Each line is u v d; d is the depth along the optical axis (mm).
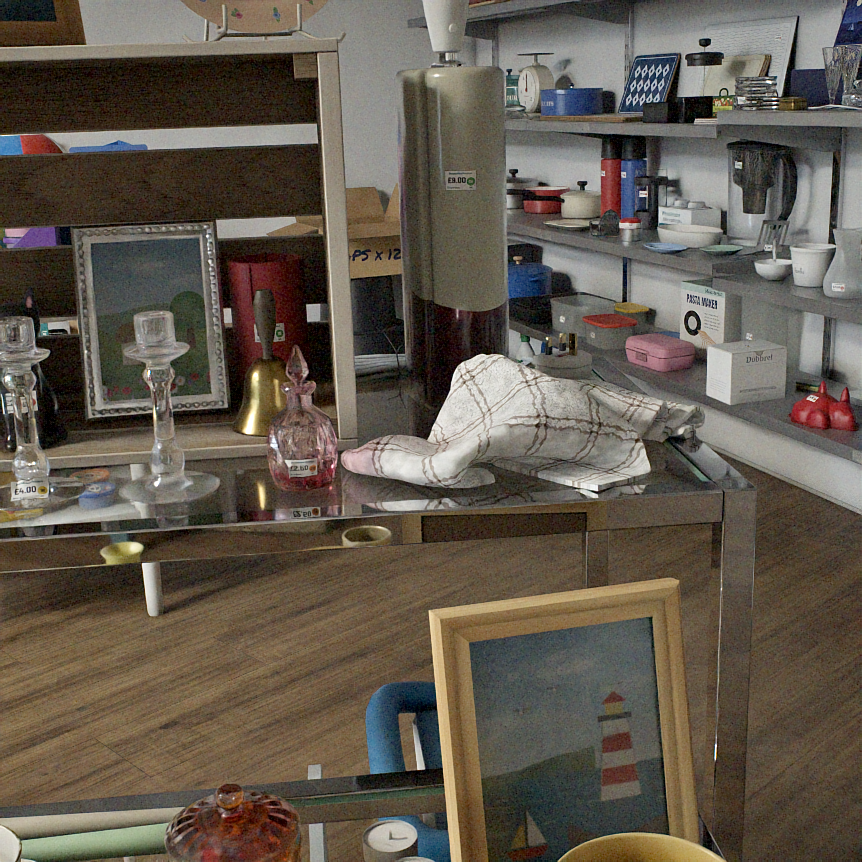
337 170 924
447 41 1044
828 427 2639
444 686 729
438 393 1090
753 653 2320
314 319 4847
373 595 2647
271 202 1140
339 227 936
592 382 1040
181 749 2047
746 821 1796
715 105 2972
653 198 3500
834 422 2639
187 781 1951
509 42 4539
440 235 1046
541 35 4297
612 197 3748
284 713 2155
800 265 2695
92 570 2841
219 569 2821
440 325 1070
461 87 1005
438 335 1074
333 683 2258
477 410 932
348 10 4603
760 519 3024
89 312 1053
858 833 1759
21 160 1106
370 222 4706
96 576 2805
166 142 4471
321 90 907
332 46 900
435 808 927
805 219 3099
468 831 735
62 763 2016
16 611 2626
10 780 1971
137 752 2043
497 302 1063
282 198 1140
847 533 2912
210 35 4438
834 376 3074
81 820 867
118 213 1127
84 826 865
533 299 4109
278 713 2156
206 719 2143
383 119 4755
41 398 983
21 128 1098
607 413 904
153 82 1100
